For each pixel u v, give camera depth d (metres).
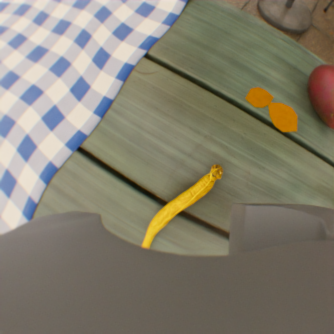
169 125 0.193
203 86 0.220
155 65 0.200
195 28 0.220
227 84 0.215
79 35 0.182
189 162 0.191
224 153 0.201
